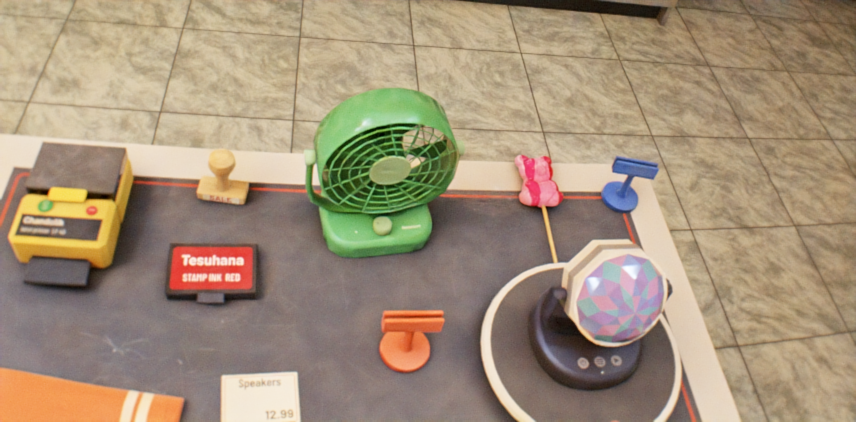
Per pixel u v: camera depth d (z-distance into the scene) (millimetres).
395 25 2180
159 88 1760
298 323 731
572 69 2202
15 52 1728
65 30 1836
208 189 818
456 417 688
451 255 846
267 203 843
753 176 1995
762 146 2109
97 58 1786
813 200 1967
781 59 2517
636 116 2093
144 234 767
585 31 2378
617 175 1013
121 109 1675
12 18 1820
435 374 721
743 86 2333
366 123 718
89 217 709
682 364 789
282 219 831
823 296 1693
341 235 803
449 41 2177
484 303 803
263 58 1936
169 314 701
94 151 770
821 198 1981
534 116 1998
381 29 2150
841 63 2594
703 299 1620
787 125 2218
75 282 679
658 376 741
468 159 1817
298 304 749
